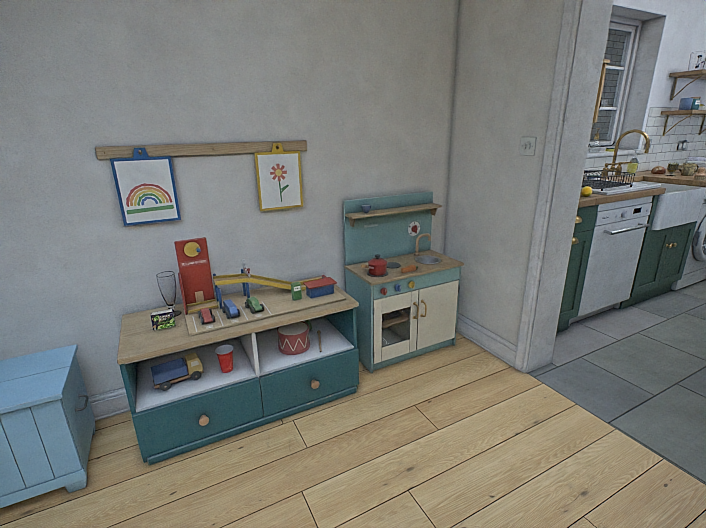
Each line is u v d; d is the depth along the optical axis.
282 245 2.075
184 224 1.818
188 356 1.715
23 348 1.657
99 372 1.826
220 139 1.787
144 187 1.675
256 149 1.858
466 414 1.856
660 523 1.333
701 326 2.621
